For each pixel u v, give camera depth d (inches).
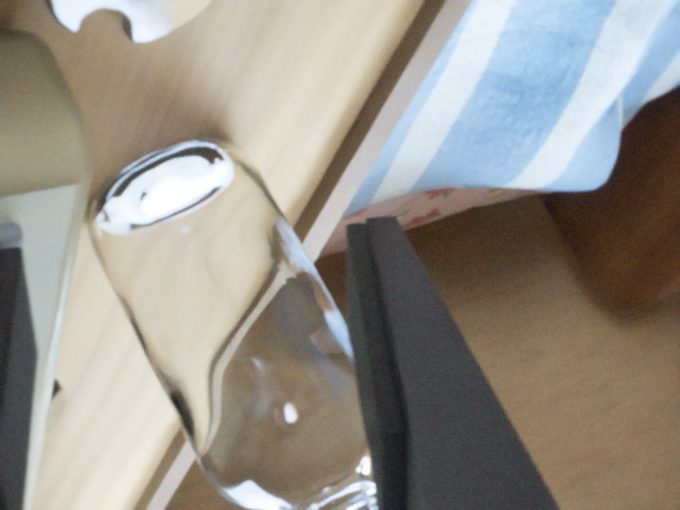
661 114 49.04
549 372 53.84
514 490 4.85
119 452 19.35
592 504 51.68
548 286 55.74
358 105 14.38
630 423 53.88
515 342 54.02
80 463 19.02
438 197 44.69
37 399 11.35
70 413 17.47
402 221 45.12
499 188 45.92
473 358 5.46
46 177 10.16
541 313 55.03
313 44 13.03
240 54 12.61
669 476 53.29
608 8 35.45
